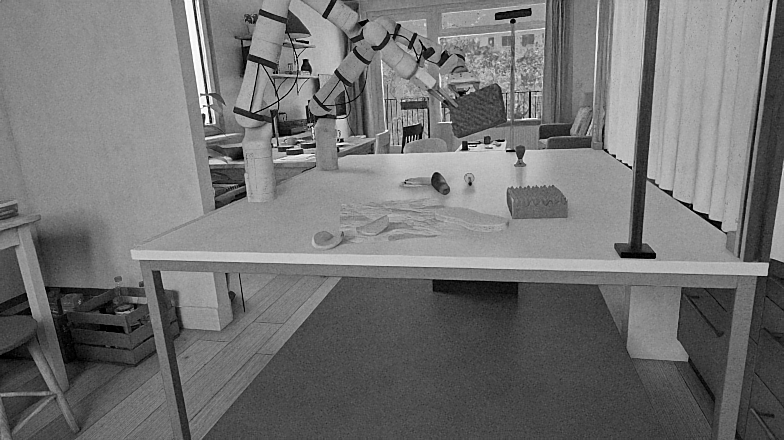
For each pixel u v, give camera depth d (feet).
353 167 7.400
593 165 6.341
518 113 23.291
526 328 6.145
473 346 5.793
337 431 4.466
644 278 3.002
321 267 3.489
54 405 6.413
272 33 4.795
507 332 6.074
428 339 6.017
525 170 6.269
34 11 7.560
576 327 6.096
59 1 7.413
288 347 6.024
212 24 13.707
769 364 4.150
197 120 7.599
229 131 14.561
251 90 4.947
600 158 6.873
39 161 8.278
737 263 2.830
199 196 7.706
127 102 7.581
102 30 7.366
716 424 3.170
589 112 17.864
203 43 13.498
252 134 5.257
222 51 14.185
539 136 21.458
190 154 7.551
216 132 14.178
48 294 8.319
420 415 4.618
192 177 7.648
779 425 3.989
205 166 7.804
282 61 17.861
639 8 5.770
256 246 3.693
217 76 14.003
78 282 8.764
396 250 3.407
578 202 4.453
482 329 6.186
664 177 4.764
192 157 7.557
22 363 7.544
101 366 7.317
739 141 3.231
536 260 3.092
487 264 3.171
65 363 7.456
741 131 3.211
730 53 3.416
